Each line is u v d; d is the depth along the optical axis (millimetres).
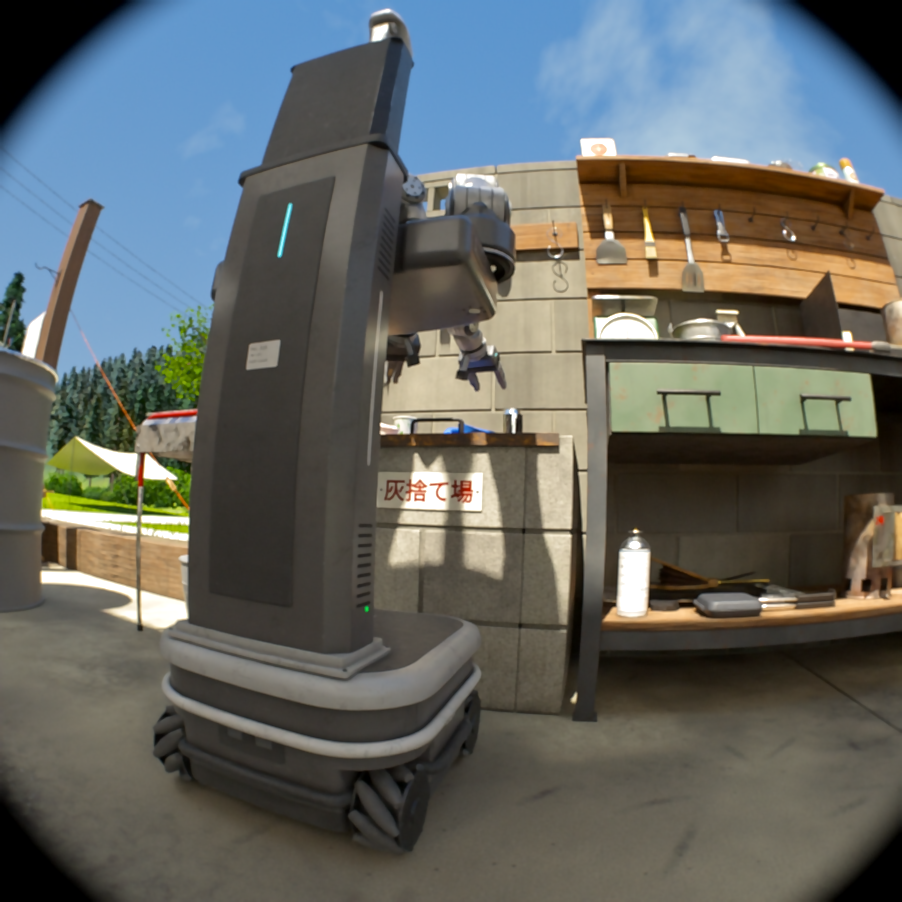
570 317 1650
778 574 1386
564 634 1015
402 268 654
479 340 1219
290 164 599
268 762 493
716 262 1474
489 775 719
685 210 1466
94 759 531
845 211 1338
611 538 1540
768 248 1423
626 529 1532
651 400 999
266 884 377
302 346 547
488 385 1692
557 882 423
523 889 413
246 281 583
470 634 756
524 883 425
